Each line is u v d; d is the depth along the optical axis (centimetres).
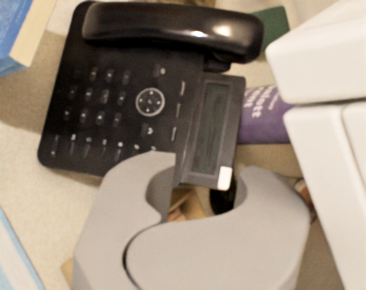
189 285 13.4
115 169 19.8
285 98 16.3
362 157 15.1
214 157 51.3
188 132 52.2
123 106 54.5
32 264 55.0
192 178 50.9
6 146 54.1
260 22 52.5
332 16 15.9
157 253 14.6
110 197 17.3
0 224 52.9
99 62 56.5
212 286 13.4
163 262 14.2
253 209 17.6
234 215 17.1
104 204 16.8
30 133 56.0
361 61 13.8
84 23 56.9
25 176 55.3
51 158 54.5
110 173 19.3
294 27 88.6
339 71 14.4
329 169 16.2
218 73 53.4
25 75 56.0
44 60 57.6
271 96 60.7
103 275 13.4
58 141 54.8
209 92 53.3
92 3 58.9
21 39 36.5
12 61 36.3
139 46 56.1
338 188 16.3
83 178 59.9
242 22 52.0
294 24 88.7
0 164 53.6
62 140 54.9
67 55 57.6
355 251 17.1
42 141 55.3
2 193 53.5
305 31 15.7
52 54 58.3
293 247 15.6
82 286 13.6
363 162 15.1
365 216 16.1
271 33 79.3
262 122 59.6
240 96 52.2
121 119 54.1
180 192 65.0
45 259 56.2
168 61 54.8
